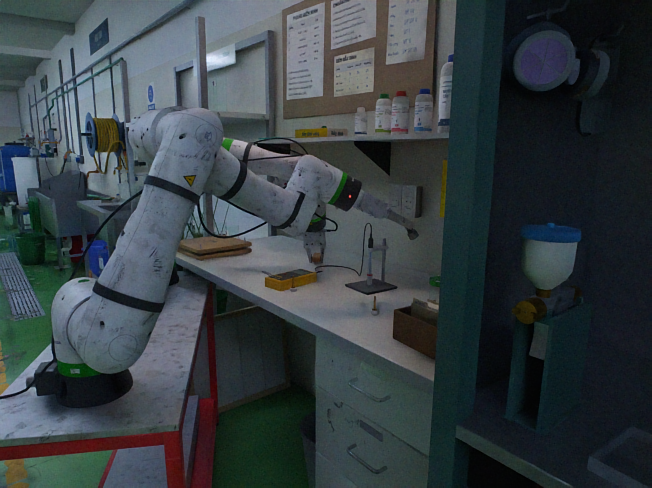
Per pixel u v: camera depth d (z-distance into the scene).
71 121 6.747
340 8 1.904
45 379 0.938
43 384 0.939
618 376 0.883
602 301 1.023
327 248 2.163
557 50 0.629
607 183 0.986
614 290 1.001
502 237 0.791
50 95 7.969
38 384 0.936
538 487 0.856
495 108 0.648
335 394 1.209
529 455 0.649
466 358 0.710
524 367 0.738
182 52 3.268
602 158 0.988
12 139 12.374
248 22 2.518
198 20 2.072
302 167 1.264
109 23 4.618
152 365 1.119
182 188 0.820
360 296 1.440
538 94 0.790
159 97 3.738
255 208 1.179
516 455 0.649
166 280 0.835
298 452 1.986
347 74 1.920
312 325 1.214
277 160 1.667
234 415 2.264
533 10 0.738
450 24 1.522
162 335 1.304
